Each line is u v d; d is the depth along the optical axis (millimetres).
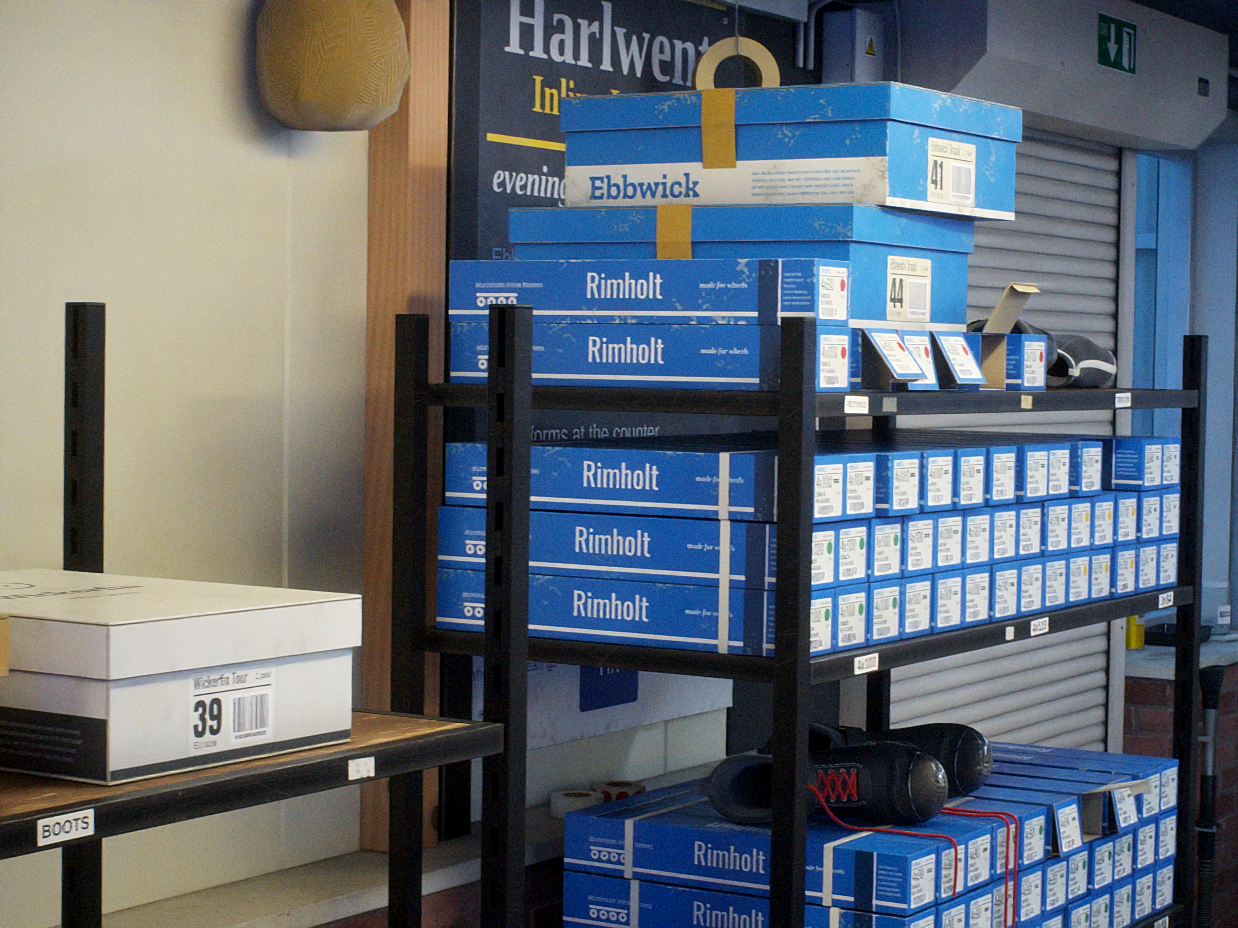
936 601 3216
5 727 2066
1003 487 3374
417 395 3143
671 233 3184
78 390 2658
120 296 3148
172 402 3236
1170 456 3916
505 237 3823
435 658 3615
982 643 3307
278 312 3406
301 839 3487
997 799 3608
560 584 3085
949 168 3253
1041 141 5467
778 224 3111
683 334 2993
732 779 3461
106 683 2005
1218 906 6302
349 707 2255
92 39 3090
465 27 3638
